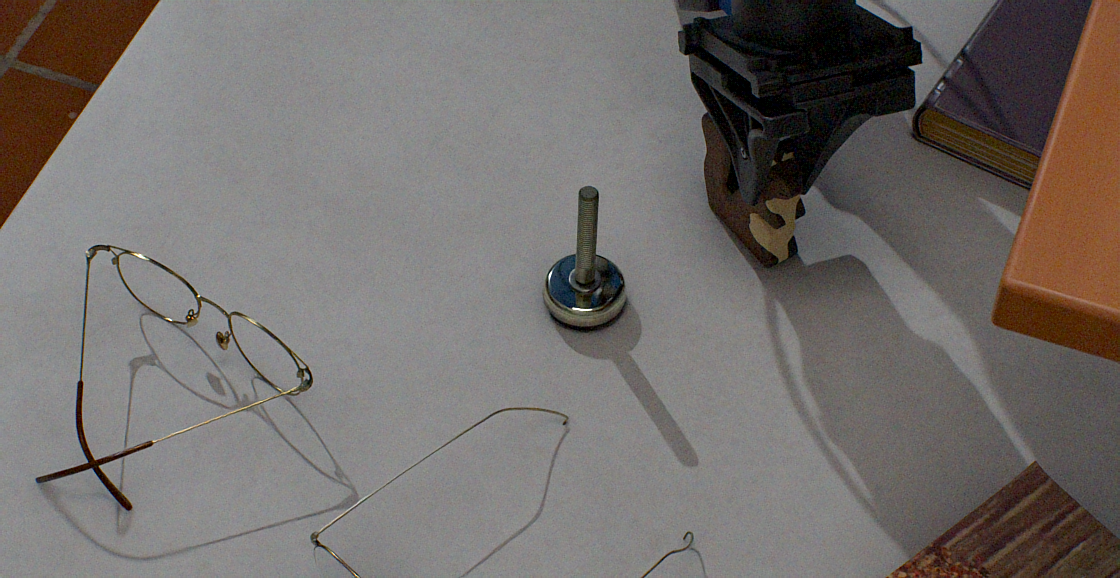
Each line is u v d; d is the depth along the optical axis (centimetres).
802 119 101.3
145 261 114.8
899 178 119.3
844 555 104.8
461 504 106.1
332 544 104.6
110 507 105.6
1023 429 109.4
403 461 107.5
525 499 106.3
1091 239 59.4
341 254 115.3
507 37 125.2
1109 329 58.3
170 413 109.0
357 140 120.2
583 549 104.7
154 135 120.1
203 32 124.9
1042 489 104.5
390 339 112.0
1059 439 109.1
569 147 120.2
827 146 108.6
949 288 114.8
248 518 105.4
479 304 113.5
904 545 105.2
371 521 105.4
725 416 109.5
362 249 115.6
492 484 106.8
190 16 125.7
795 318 113.4
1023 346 112.6
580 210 107.7
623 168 119.3
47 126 217.3
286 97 122.0
